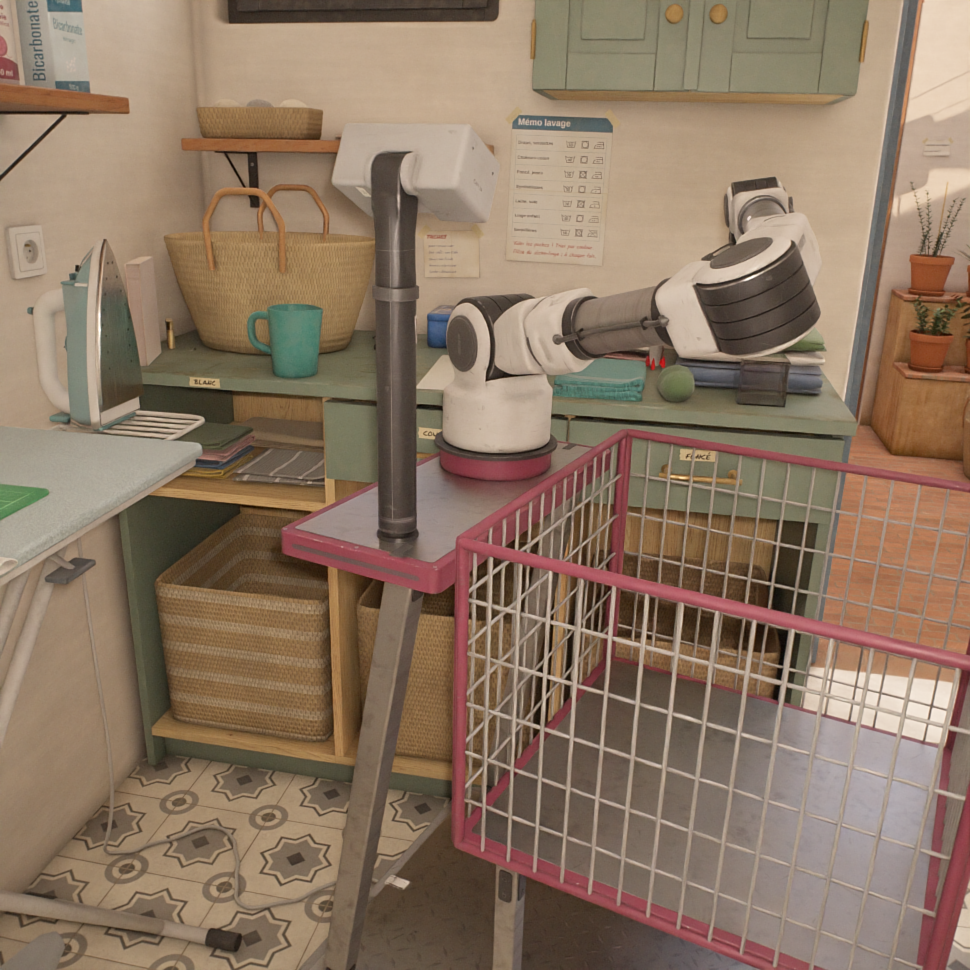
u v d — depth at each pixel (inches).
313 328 64.50
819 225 73.58
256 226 82.99
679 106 72.86
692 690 55.50
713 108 72.41
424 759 75.47
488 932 55.84
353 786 45.44
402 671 42.49
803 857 42.11
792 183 73.00
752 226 40.51
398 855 70.37
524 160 76.51
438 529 42.99
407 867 60.89
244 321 70.96
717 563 81.60
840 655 100.91
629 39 62.91
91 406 54.99
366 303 83.24
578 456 54.16
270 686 75.94
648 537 84.55
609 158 75.13
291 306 66.65
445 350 75.92
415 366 39.48
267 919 64.04
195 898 65.68
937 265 170.60
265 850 70.50
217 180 82.35
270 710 76.73
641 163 74.79
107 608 73.38
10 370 59.94
